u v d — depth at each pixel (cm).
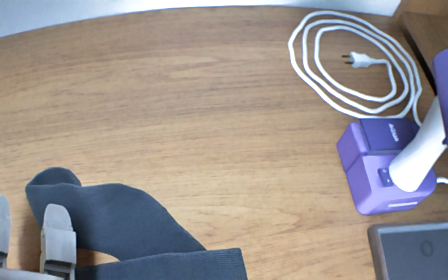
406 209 56.0
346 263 55.6
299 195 57.7
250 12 65.6
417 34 61.8
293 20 65.4
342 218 57.1
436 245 55.6
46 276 37.1
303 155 59.2
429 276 54.5
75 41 63.6
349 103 61.1
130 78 61.8
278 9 66.0
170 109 60.5
